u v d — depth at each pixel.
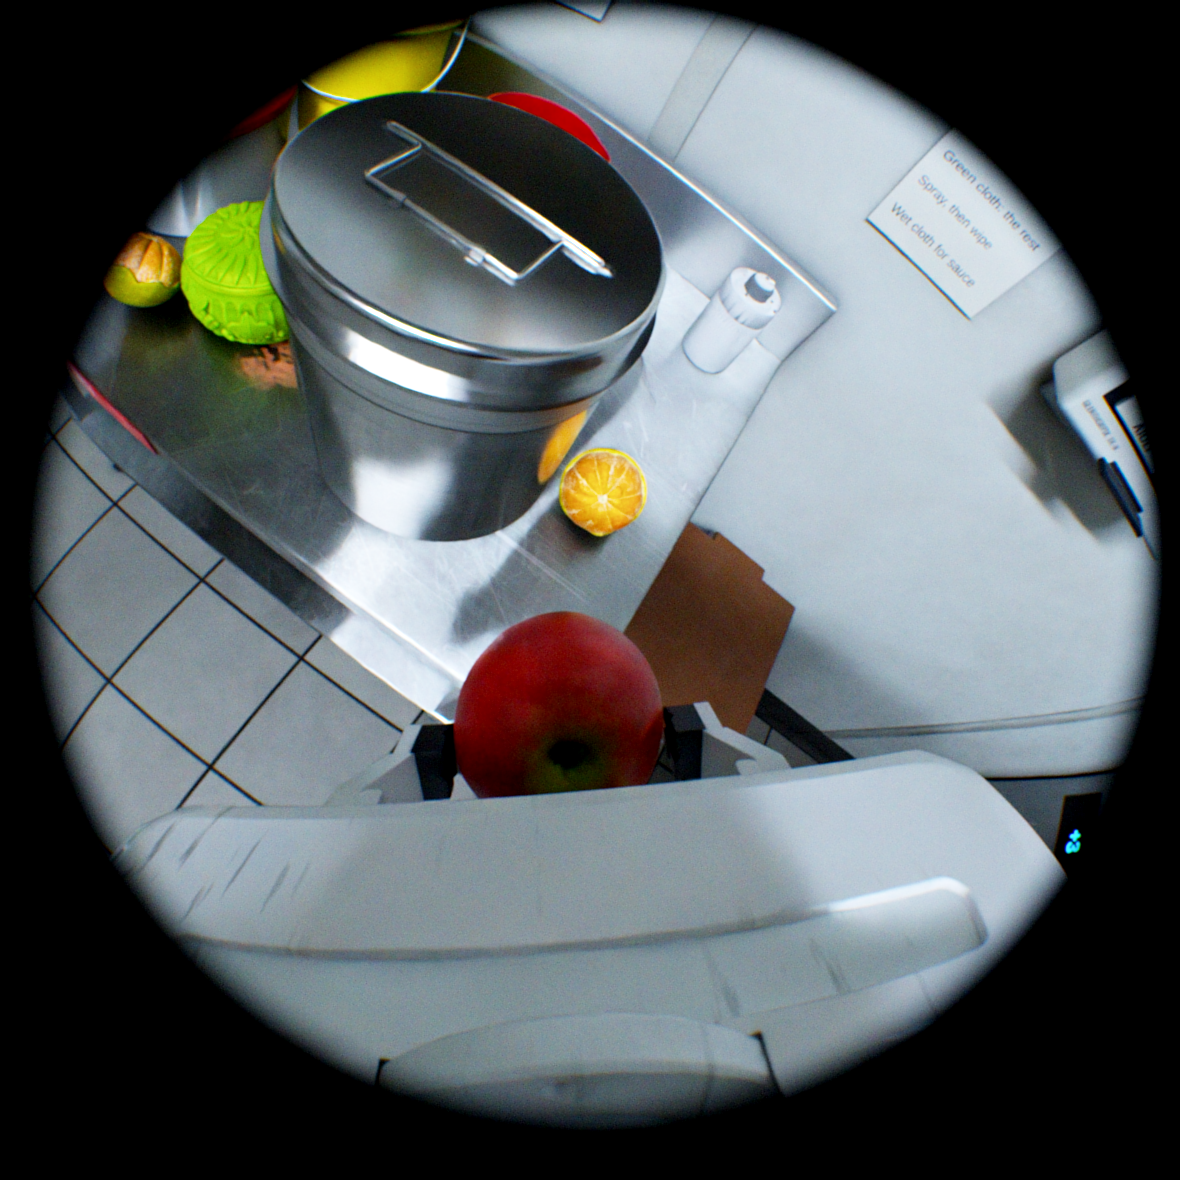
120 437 0.874
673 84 0.466
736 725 0.791
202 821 0.099
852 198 0.471
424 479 0.285
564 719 0.129
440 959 0.075
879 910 0.078
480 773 0.134
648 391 0.528
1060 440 0.528
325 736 1.073
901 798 0.101
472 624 0.382
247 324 0.346
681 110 0.482
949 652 0.908
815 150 0.453
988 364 0.519
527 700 0.130
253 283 0.325
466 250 0.205
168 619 1.016
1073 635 0.714
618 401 0.508
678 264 0.606
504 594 0.399
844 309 0.566
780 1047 0.056
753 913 0.079
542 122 0.257
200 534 0.889
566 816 0.103
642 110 0.502
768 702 1.469
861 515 0.786
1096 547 0.591
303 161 0.188
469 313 0.195
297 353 0.238
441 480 0.286
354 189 0.193
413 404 0.221
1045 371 0.486
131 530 1.033
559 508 0.443
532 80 0.503
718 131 0.485
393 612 0.363
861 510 0.779
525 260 0.215
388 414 0.232
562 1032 0.051
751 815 0.100
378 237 0.190
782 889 0.083
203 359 0.362
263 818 0.101
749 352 0.617
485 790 0.135
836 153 0.446
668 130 0.505
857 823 0.095
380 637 0.963
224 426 0.355
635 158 0.528
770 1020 0.061
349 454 0.284
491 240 0.212
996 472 0.608
